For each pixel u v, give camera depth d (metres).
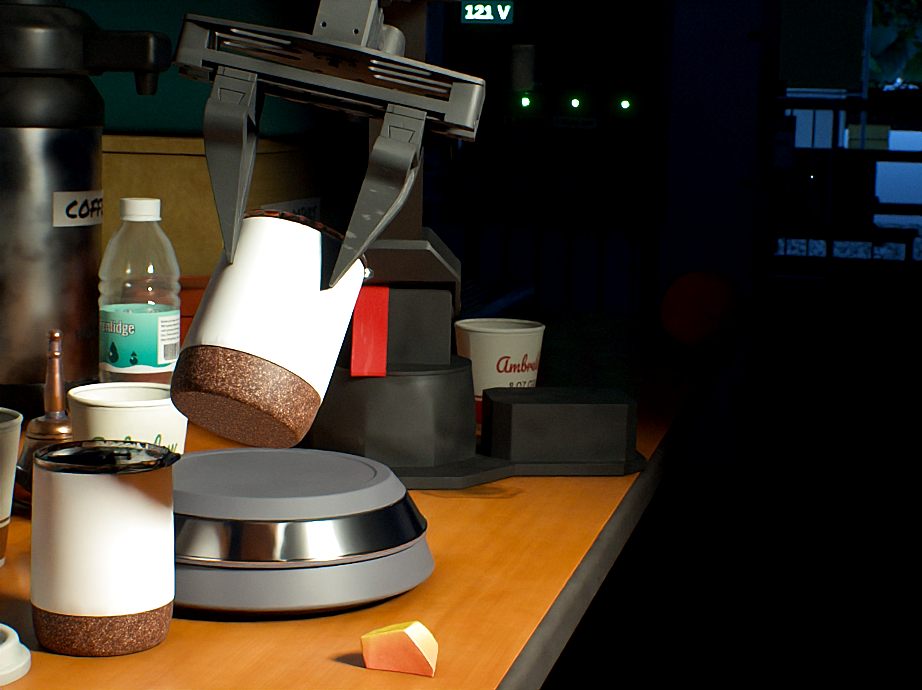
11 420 1.100
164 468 0.927
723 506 3.643
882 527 4.417
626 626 2.798
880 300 9.844
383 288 1.394
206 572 0.983
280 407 0.854
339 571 0.994
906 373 7.034
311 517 0.995
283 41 0.880
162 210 1.727
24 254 1.554
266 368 0.852
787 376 6.950
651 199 3.231
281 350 0.857
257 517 0.989
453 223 3.313
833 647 3.442
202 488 1.019
